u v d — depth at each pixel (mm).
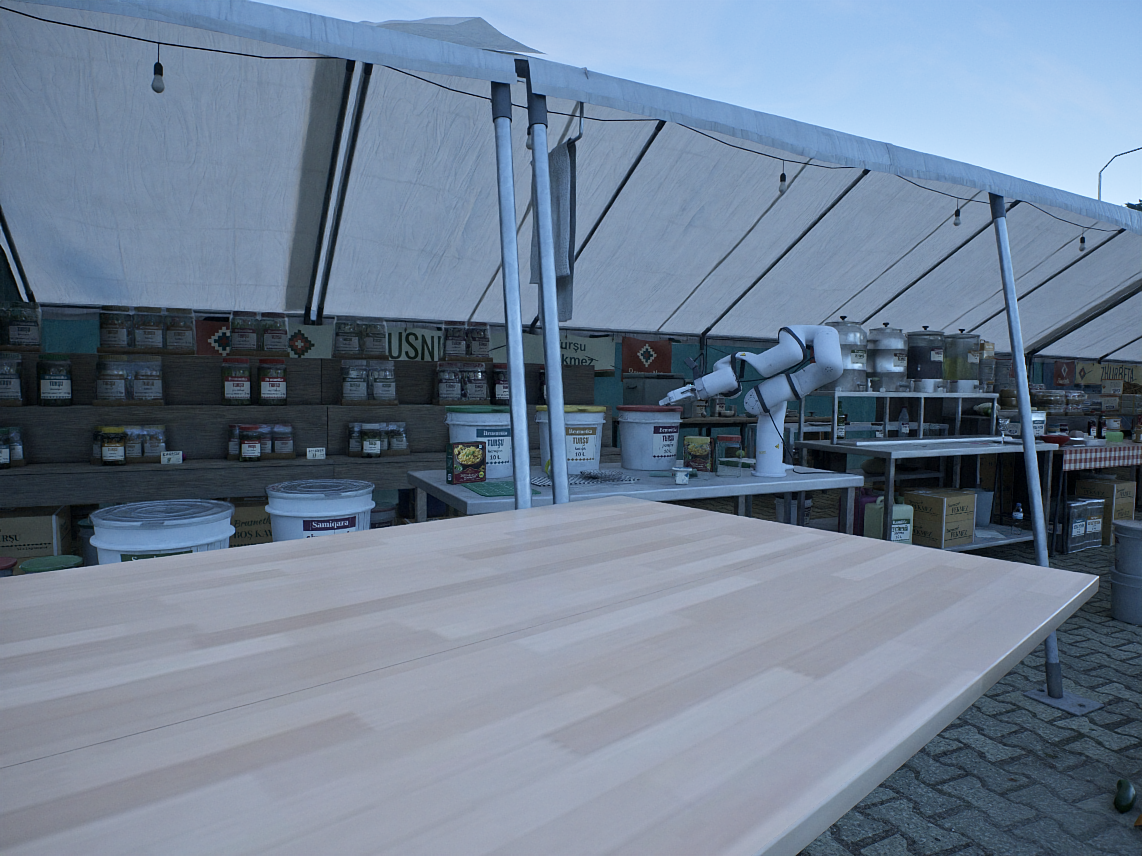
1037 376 10620
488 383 4238
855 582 762
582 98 1871
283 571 772
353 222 5129
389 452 3660
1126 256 8078
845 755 400
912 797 1924
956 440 4543
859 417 8956
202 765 377
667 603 683
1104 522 5108
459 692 479
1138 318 9887
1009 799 1909
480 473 2323
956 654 554
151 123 3973
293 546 889
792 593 720
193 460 3305
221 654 534
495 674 510
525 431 1719
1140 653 2975
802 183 5753
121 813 330
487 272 5907
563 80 1864
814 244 6608
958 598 704
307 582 732
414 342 6341
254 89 3948
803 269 6949
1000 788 1959
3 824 316
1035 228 7111
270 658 529
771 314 7673
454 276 5836
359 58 1620
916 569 817
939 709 459
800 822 338
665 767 387
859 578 778
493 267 5852
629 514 1149
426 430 3854
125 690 465
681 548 914
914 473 5216
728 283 6941
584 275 6325
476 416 2368
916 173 2464
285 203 4798
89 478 2991
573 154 2023
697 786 368
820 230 6429
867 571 808
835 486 2555
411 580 748
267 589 704
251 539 3353
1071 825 1778
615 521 1089
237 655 533
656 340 7535
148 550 1365
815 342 2386
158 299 5387
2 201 4245
